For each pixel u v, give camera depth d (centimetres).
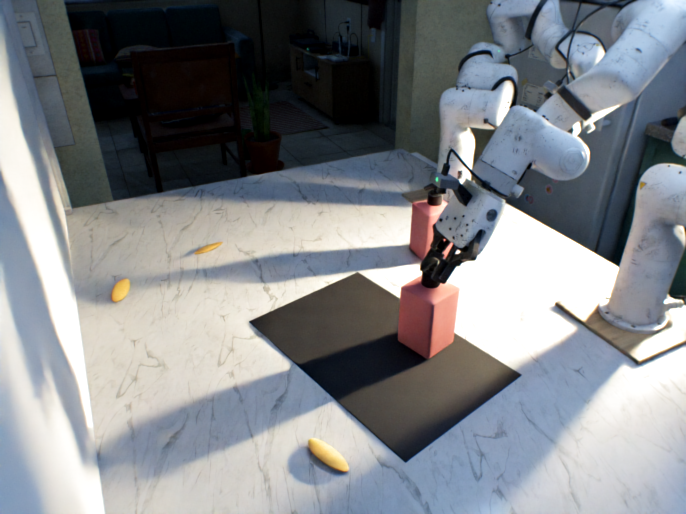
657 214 94.8
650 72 84.7
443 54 218.1
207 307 114.3
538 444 83.6
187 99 310.6
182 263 129.4
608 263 129.2
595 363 99.1
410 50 214.7
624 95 86.6
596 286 120.4
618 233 212.5
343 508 74.5
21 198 75.0
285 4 581.4
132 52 284.0
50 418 54.2
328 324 108.9
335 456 80.5
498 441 84.2
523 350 102.3
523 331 107.1
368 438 84.8
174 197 161.3
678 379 95.5
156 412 89.5
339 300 115.9
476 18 216.6
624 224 202.2
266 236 140.6
